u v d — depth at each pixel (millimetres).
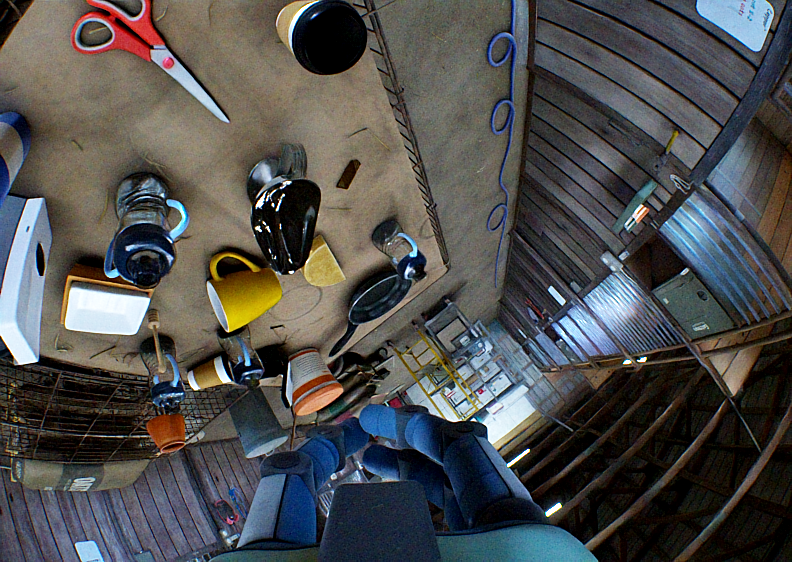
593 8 900
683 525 2372
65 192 193
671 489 2908
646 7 684
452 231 2708
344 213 523
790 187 1686
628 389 5563
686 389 3375
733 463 1942
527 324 6303
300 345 799
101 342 347
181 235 343
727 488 1364
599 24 934
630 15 774
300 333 749
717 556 957
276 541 57
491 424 8340
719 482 2272
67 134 162
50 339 263
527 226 3282
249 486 2997
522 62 1527
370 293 810
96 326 283
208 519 2160
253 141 321
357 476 5190
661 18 666
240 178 346
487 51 1322
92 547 858
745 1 300
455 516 83
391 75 377
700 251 1435
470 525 59
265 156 347
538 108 1807
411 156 1655
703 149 897
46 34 80
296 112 328
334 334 880
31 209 154
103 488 728
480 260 3843
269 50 251
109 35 135
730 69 551
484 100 1624
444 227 2556
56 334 269
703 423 3453
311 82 309
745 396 2718
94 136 187
